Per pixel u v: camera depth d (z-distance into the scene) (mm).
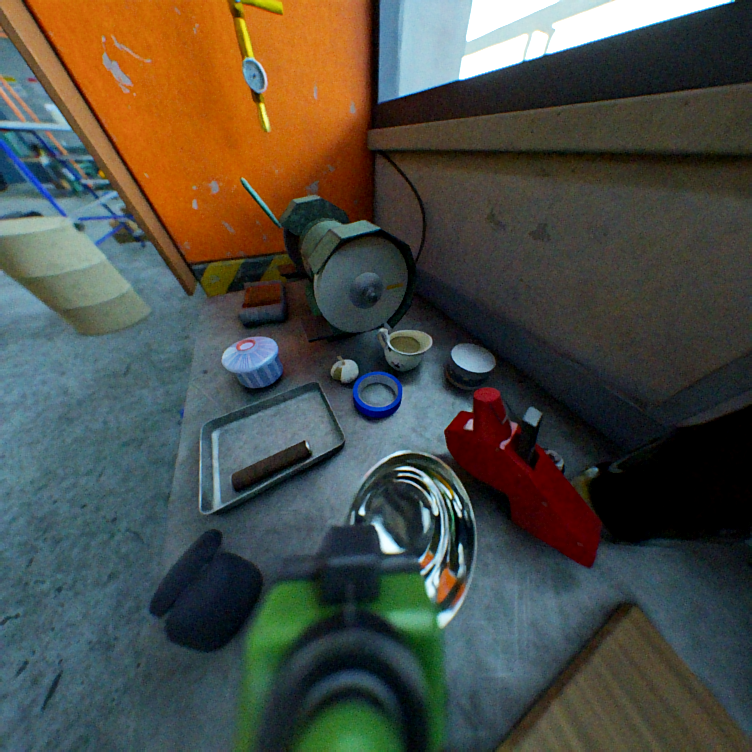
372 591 110
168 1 457
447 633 218
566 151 326
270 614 103
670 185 274
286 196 761
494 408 226
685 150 241
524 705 191
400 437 365
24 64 7024
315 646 85
